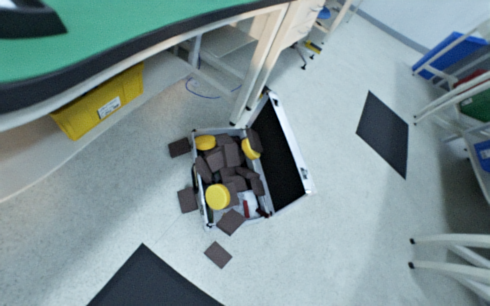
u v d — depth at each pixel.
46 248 0.653
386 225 1.123
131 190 0.858
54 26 0.188
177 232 0.829
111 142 0.935
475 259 0.945
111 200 0.812
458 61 2.651
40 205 0.712
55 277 0.622
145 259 0.733
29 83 0.161
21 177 0.583
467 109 1.877
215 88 1.038
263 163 0.937
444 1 3.108
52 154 0.644
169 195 0.895
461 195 1.495
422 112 1.901
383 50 2.905
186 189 0.888
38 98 0.172
